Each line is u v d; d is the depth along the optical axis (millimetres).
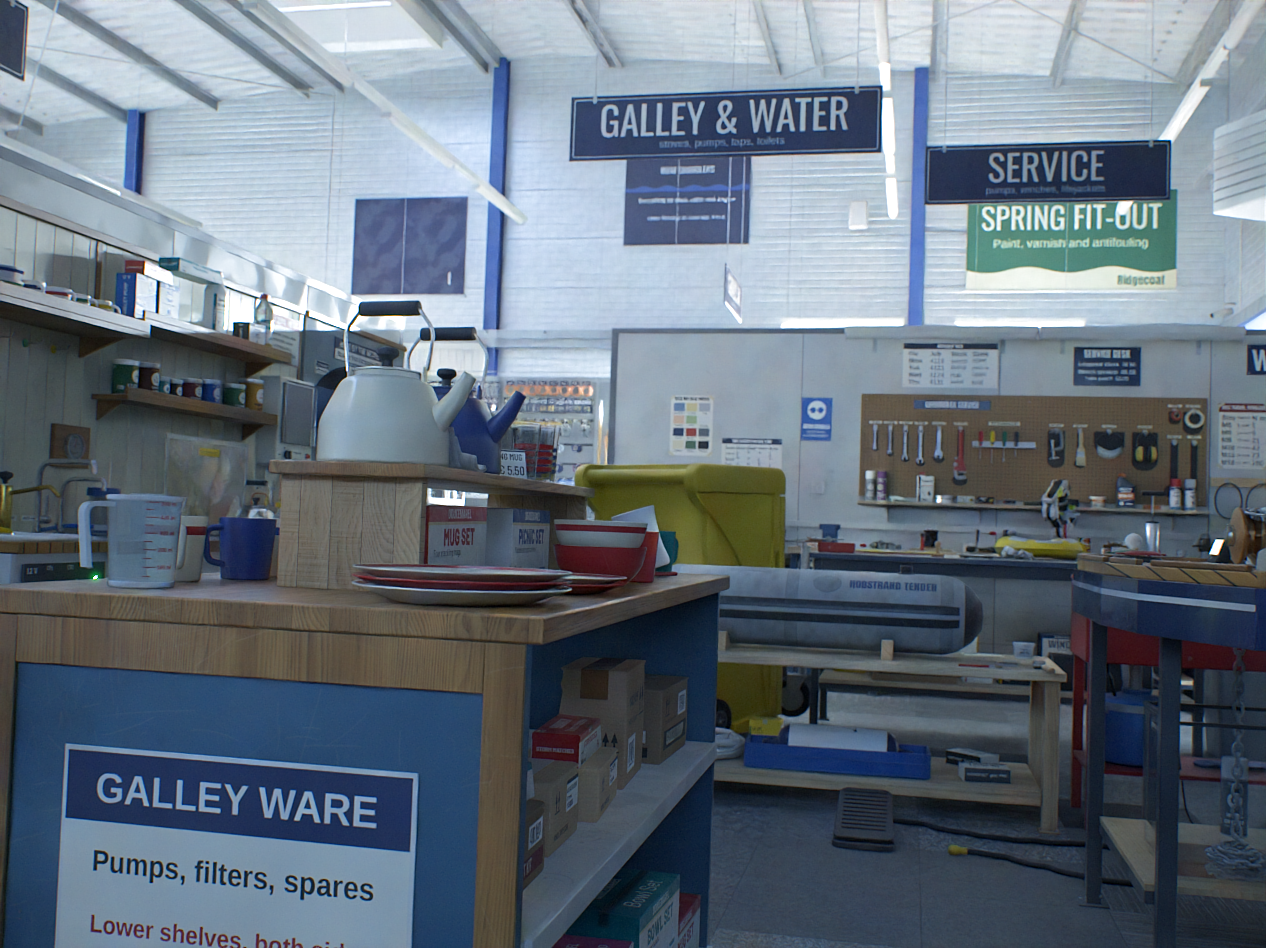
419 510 1643
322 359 5968
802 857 3871
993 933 3191
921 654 4773
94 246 4290
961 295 14169
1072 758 4740
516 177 15393
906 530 8513
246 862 1386
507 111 15447
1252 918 3395
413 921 1345
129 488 4519
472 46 14988
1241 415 8090
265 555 1820
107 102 16166
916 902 3438
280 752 1388
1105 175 7433
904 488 8507
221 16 13845
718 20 13675
